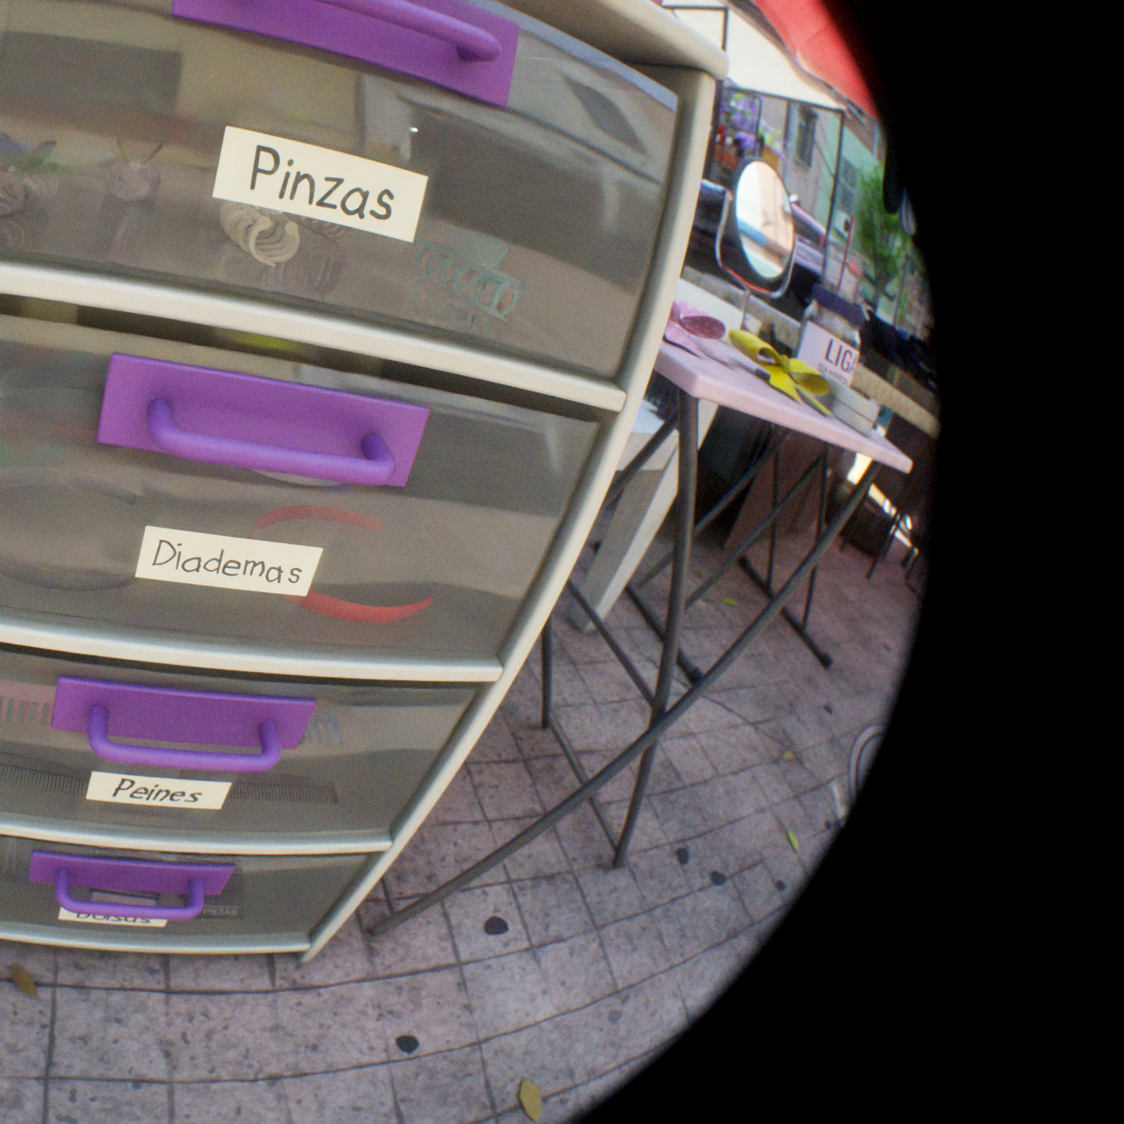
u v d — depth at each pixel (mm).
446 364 326
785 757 817
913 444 1351
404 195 297
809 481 1649
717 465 1537
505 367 327
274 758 391
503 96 271
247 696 411
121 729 418
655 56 283
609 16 258
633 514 1054
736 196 549
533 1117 364
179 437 303
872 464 404
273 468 306
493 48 234
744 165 541
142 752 382
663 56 275
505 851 559
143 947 555
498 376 329
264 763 387
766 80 2726
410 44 264
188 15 263
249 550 371
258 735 422
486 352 333
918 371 794
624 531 1074
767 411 336
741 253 566
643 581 1277
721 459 1524
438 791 461
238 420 336
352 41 265
